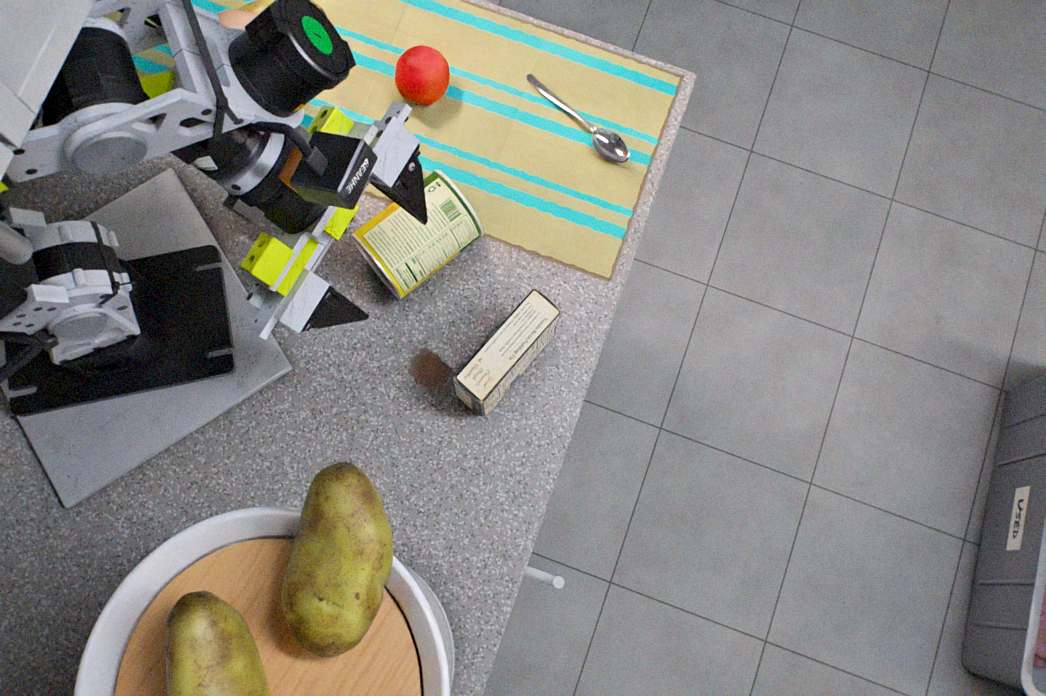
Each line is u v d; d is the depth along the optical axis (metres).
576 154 0.975
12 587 0.873
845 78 2.004
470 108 0.985
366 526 0.513
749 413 1.842
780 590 1.769
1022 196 1.951
